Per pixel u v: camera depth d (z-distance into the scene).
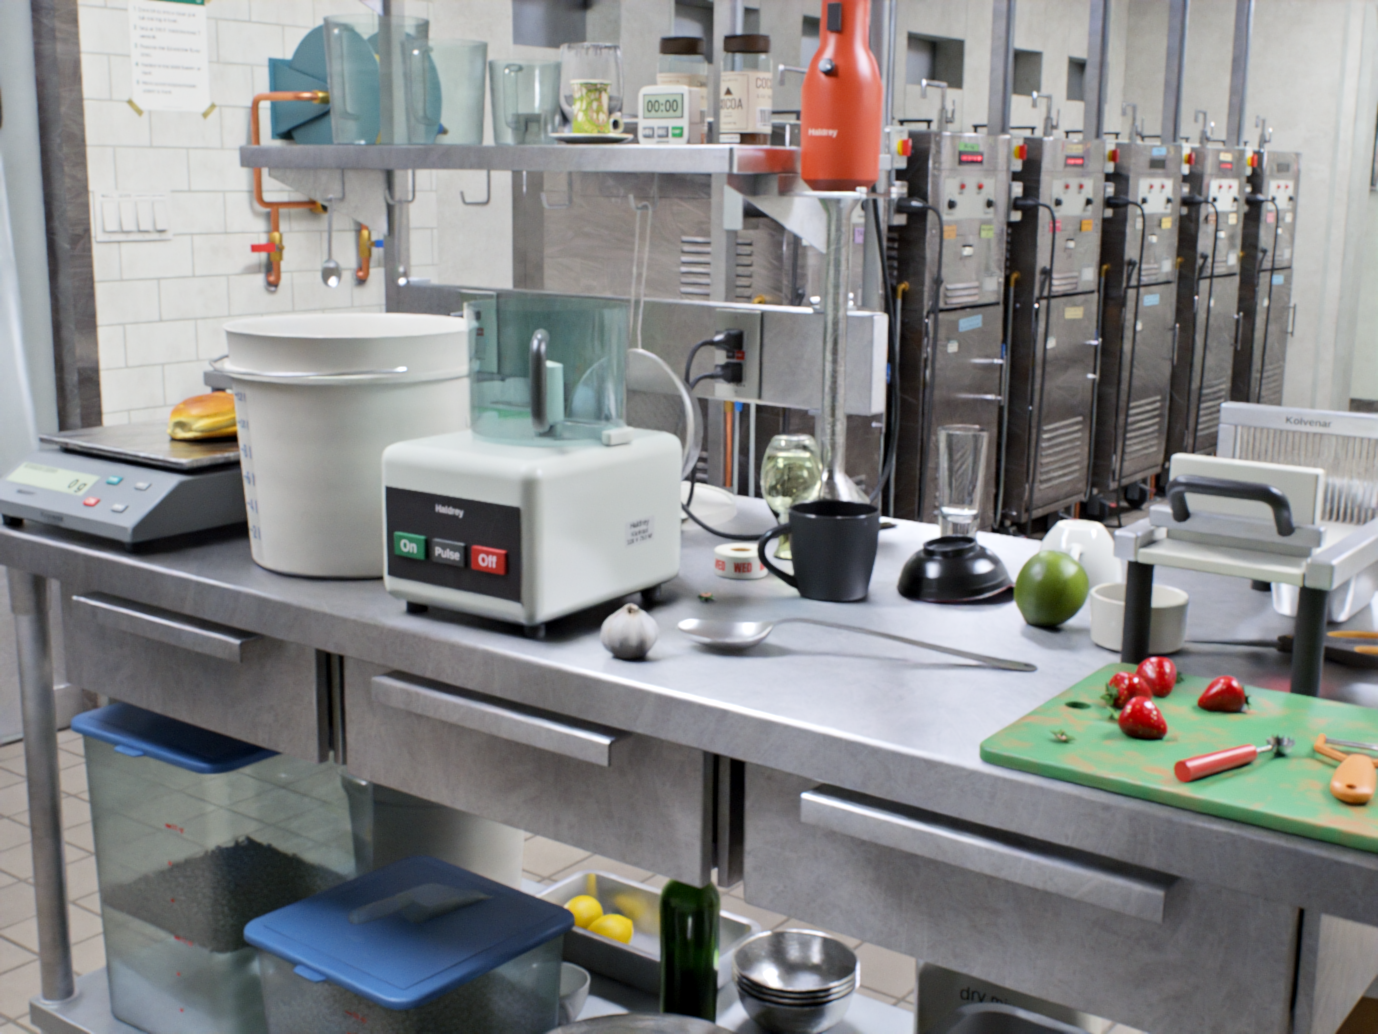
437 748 1.624
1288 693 1.369
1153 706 1.255
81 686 1.985
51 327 3.815
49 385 3.808
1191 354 7.337
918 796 1.263
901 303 5.020
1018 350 5.654
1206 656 1.515
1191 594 1.741
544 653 1.500
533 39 5.059
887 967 2.827
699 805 1.434
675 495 1.684
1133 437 6.454
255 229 4.139
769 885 1.402
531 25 5.043
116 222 3.805
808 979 2.180
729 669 1.458
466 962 1.839
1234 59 7.192
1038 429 5.486
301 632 1.674
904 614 1.648
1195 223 6.776
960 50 6.998
